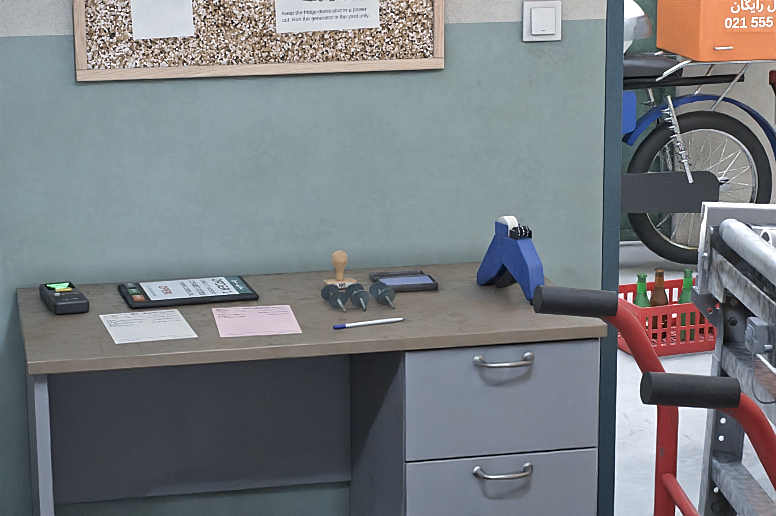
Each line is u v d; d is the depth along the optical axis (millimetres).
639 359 2169
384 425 3693
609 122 4046
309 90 3890
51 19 3747
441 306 3677
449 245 4027
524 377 3542
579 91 4017
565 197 4061
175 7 3781
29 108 3775
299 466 4024
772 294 4305
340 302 3652
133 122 3826
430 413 3516
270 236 3938
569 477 3605
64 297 3650
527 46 3971
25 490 3940
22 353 3877
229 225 3914
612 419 4196
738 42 6789
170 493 3974
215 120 3861
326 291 3716
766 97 7564
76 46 3751
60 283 3760
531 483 3591
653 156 7029
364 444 3899
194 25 3799
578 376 3565
